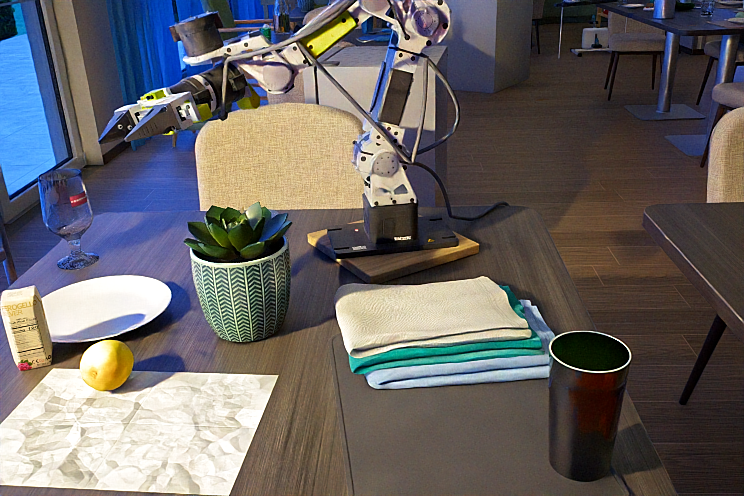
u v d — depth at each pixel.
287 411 0.825
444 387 0.856
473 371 0.860
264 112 1.854
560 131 4.860
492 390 0.847
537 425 0.785
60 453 0.770
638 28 5.796
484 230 1.310
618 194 3.669
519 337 0.905
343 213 1.415
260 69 1.056
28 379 0.905
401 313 0.975
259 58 1.050
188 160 4.505
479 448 0.753
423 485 0.705
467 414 0.807
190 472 0.735
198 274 0.929
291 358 0.930
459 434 0.775
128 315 1.037
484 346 0.893
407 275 1.146
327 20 0.958
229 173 1.856
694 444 1.882
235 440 0.780
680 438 1.906
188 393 0.865
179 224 1.388
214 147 1.838
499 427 0.784
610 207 3.501
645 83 6.257
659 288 2.699
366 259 1.166
